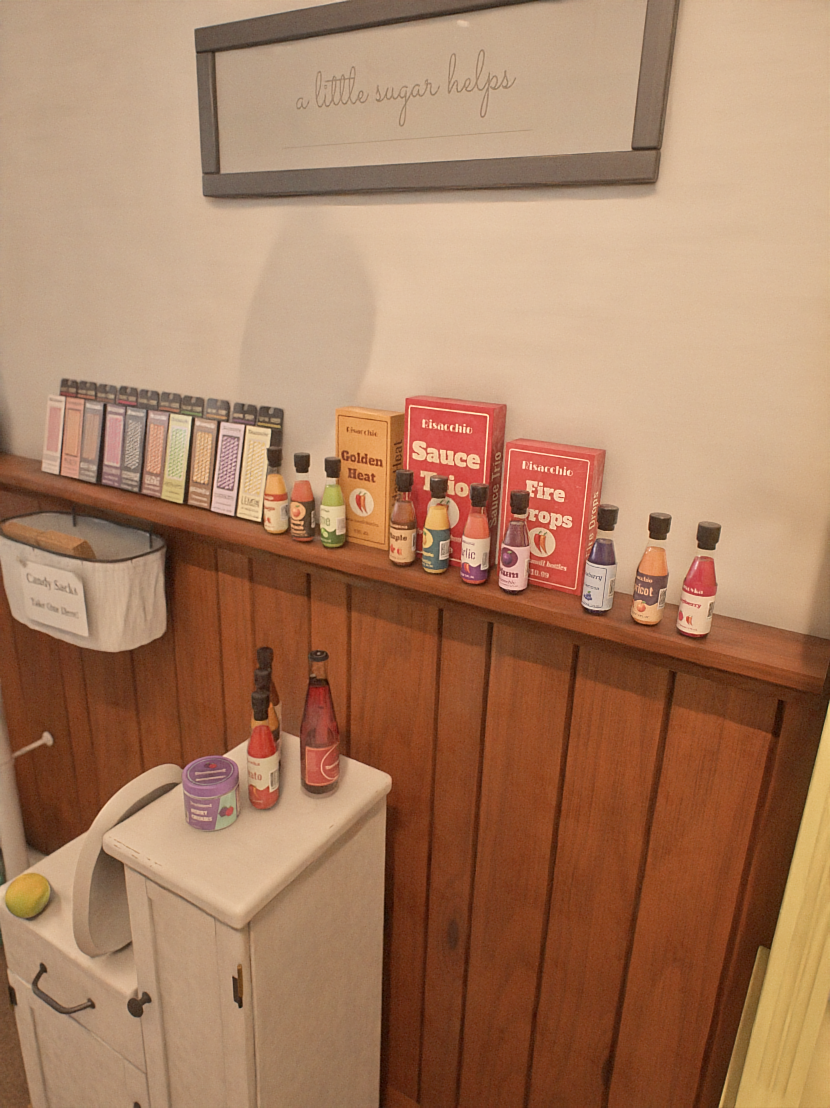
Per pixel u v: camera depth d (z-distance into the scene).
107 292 1.503
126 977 1.249
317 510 1.367
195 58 1.250
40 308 1.622
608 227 0.986
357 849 1.239
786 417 0.936
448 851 1.386
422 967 1.508
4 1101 1.750
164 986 1.171
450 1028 1.508
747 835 1.081
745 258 0.914
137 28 1.296
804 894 0.670
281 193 1.208
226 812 1.123
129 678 1.766
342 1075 1.358
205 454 1.411
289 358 1.311
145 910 1.127
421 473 1.172
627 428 1.040
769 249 0.899
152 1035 1.218
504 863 1.324
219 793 1.106
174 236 1.374
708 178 0.912
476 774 1.306
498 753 1.269
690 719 1.080
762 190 0.887
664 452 1.023
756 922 1.108
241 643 1.531
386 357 1.210
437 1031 1.530
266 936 1.066
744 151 0.886
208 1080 1.176
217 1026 1.120
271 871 1.051
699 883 1.140
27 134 1.504
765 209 0.890
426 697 1.321
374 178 1.115
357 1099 1.433
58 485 1.569
